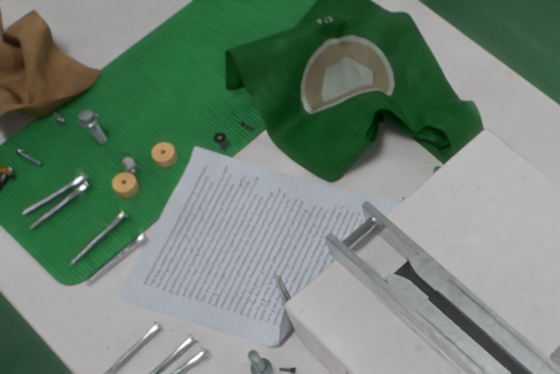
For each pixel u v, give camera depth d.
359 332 0.778
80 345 0.894
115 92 1.029
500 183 0.843
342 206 0.959
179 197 0.964
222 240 0.944
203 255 0.936
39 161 0.982
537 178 0.845
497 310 0.785
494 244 0.814
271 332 0.896
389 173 0.978
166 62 1.047
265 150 0.994
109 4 1.092
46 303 0.915
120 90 1.030
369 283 0.775
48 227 0.951
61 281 0.922
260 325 0.900
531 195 0.837
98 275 0.921
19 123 1.016
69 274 0.926
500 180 0.844
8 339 1.989
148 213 0.957
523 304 0.787
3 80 1.040
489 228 0.822
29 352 1.974
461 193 0.839
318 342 0.789
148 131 1.004
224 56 1.049
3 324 2.005
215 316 0.905
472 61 1.044
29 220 0.955
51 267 0.930
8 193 0.971
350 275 0.803
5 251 0.943
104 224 0.952
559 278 0.798
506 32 2.353
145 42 1.061
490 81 1.031
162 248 0.941
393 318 0.784
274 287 0.919
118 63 1.047
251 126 1.005
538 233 0.819
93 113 0.962
